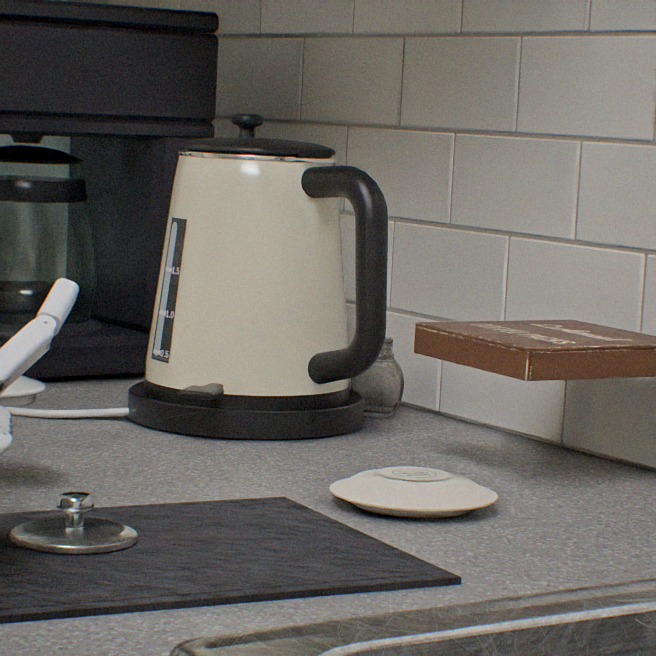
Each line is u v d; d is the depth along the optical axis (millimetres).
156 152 1649
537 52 1434
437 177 1542
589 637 947
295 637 877
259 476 1263
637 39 1343
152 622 900
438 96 1537
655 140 1334
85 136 1607
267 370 1401
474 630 909
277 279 1402
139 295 1676
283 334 1404
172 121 1651
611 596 980
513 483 1280
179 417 1403
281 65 1732
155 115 1637
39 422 1431
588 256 1393
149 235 1658
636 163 1348
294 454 1349
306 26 1696
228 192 1400
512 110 1460
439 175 1539
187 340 1412
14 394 1135
